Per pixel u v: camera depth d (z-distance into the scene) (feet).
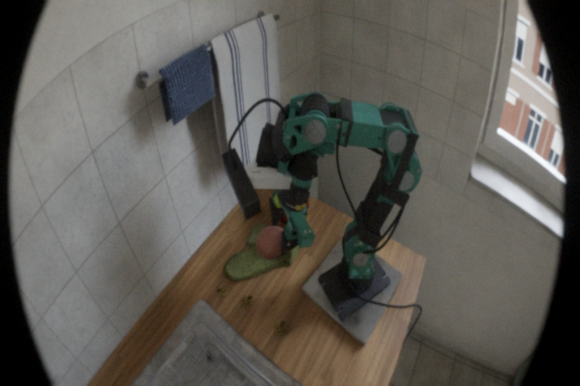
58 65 0.911
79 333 1.351
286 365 1.919
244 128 2.241
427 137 3.097
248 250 2.629
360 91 3.453
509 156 2.673
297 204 1.766
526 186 2.581
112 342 1.683
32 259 0.939
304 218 1.773
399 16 2.630
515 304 2.877
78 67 1.048
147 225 1.863
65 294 1.222
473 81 2.351
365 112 1.487
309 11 2.998
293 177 1.684
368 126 1.415
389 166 1.559
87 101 1.175
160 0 1.410
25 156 0.823
